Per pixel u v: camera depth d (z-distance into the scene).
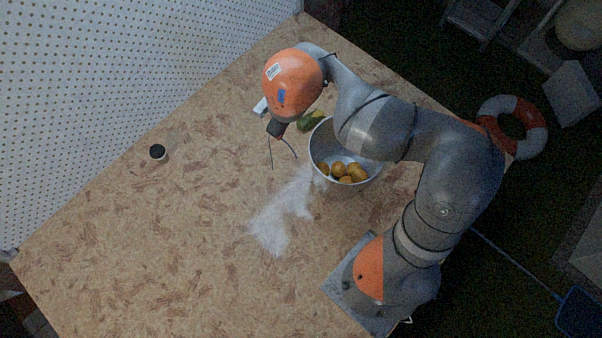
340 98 0.687
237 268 1.319
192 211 1.401
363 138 0.654
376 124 0.638
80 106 1.164
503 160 0.612
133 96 1.332
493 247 2.232
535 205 2.369
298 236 1.370
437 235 0.644
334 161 1.485
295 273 1.316
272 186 1.448
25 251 1.321
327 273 1.318
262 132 1.543
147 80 1.336
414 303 0.898
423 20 3.009
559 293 2.139
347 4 2.777
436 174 0.584
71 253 1.325
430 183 0.589
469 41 2.930
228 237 1.364
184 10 1.251
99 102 1.219
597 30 2.439
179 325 1.236
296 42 1.742
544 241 2.271
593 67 2.803
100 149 1.372
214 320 1.246
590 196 2.401
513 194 2.398
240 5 1.466
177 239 1.356
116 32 1.090
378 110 0.641
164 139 1.523
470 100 2.694
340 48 1.732
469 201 0.558
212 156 1.495
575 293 2.134
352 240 1.367
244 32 1.610
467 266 2.205
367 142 0.653
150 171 1.464
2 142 1.007
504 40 2.948
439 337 2.040
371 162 1.358
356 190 1.269
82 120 1.209
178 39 1.323
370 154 0.670
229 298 1.277
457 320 2.078
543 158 2.512
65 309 1.244
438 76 2.775
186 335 1.224
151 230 1.368
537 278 2.177
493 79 2.779
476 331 2.053
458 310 2.096
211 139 1.526
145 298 1.269
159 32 1.229
